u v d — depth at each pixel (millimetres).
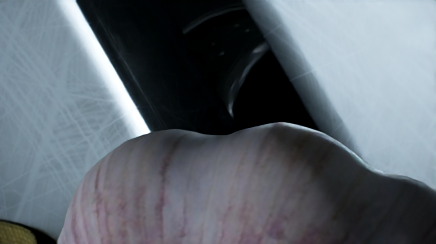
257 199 125
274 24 394
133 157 135
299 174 127
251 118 1157
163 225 128
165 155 134
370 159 387
